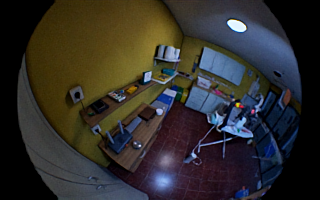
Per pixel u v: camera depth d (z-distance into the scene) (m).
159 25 0.832
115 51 0.513
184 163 1.178
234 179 0.605
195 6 0.516
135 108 1.196
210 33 1.245
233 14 0.294
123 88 0.753
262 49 0.395
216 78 2.369
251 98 1.850
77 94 0.309
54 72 0.154
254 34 0.308
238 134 0.826
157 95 1.991
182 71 2.819
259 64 0.925
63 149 0.160
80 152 0.389
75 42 0.204
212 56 1.887
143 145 0.743
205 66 2.128
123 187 0.426
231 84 2.165
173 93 2.275
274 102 0.802
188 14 0.796
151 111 1.146
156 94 1.890
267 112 1.138
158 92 1.976
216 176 0.837
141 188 0.699
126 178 0.794
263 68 0.876
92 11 0.161
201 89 2.253
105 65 0.490
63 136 0.247
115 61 0.562
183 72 2.650
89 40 0.280
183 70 2.786
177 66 2.624
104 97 0.576
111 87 0.635
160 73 1.620
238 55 1.575
